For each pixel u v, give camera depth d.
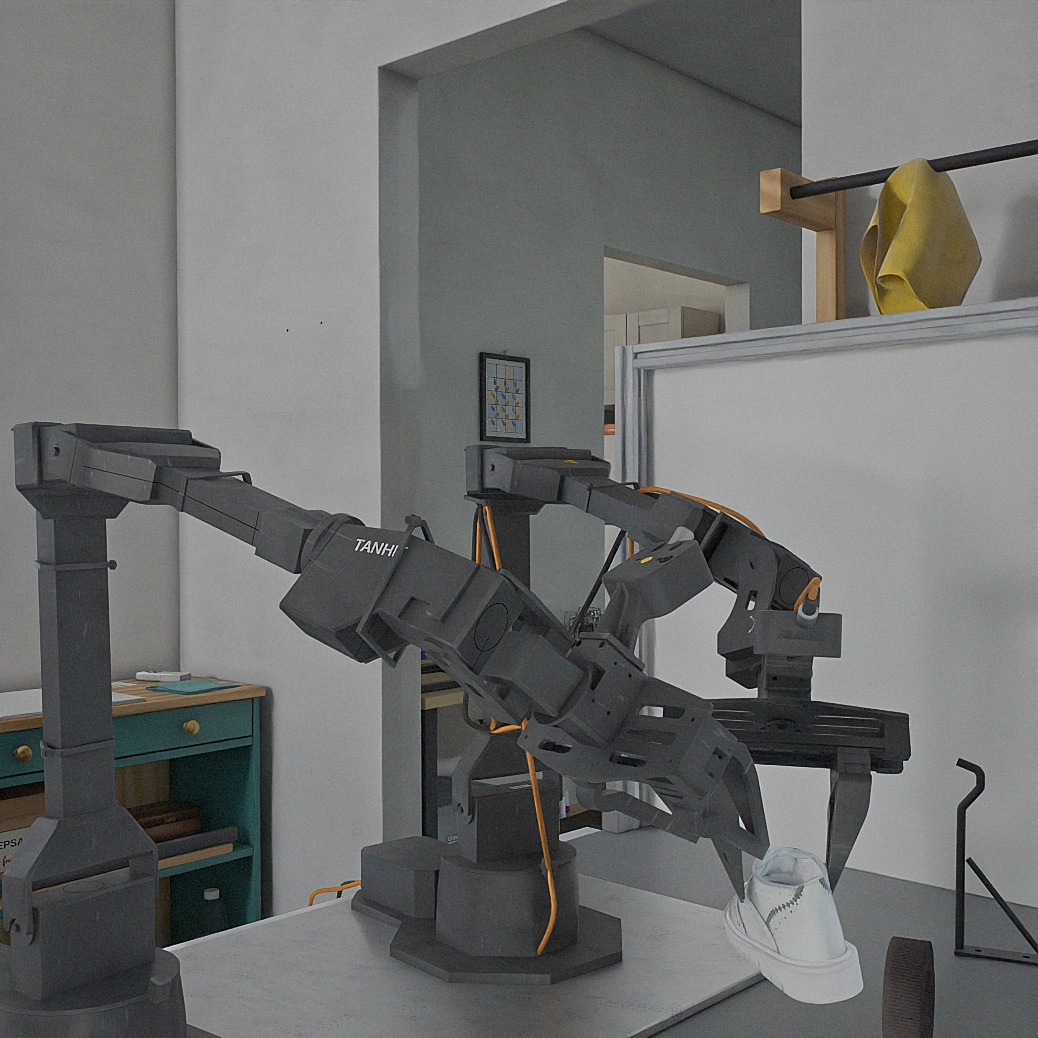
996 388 1.282
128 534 3.068
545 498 1.029
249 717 2.888
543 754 0.708
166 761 3.116
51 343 2.916
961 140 1.842
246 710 2.881
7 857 2.512
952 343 1.314
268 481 2.933
